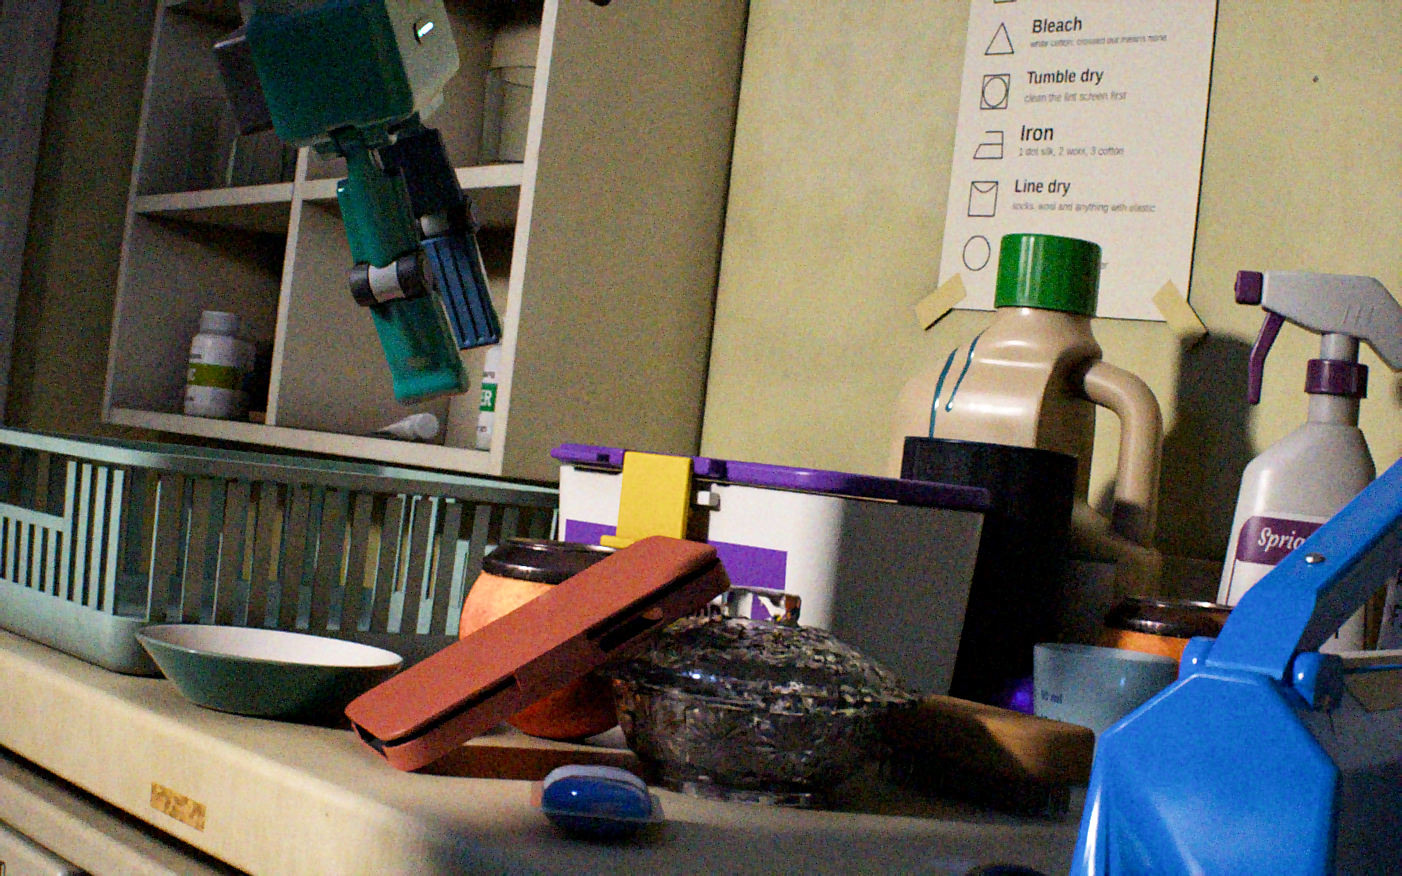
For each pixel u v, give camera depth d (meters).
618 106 1.464
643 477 0.928
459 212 0.746
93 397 1.950
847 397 1.427
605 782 0.645
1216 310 1.203
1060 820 0.784
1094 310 1.109
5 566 1.075
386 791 0.684
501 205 1.565
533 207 1.420
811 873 0.627
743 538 0.899
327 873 0.673
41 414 1.913
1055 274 1.094
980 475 0.981
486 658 0.767
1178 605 0.947
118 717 0.803
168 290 1.944
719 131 1.530
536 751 0.822
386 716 0.750
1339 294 1.010
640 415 1.495
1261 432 1.171
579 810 0.637
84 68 1.918
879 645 0.898
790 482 0.877
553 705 0.839
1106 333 1.264
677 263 1.510
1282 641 0.519
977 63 1.361
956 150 1.368
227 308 1.989
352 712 0.775
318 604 0.945
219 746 0.740
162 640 0.855
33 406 1.907
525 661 0.741
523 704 0.742
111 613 0.885
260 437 1.676
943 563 0.921
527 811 0.680
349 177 0.686
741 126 1.537
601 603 0.771
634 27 1.469
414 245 0.692
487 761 0.779
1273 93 1.184
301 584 1.209
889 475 1.128
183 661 0.799
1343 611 0.544
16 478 1.899
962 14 1.379
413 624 0.982
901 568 0.902
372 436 1.728
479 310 0.754
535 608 0.806
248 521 2.041
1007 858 0.687
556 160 1.431
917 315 1.380
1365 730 0.525
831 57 1.471
